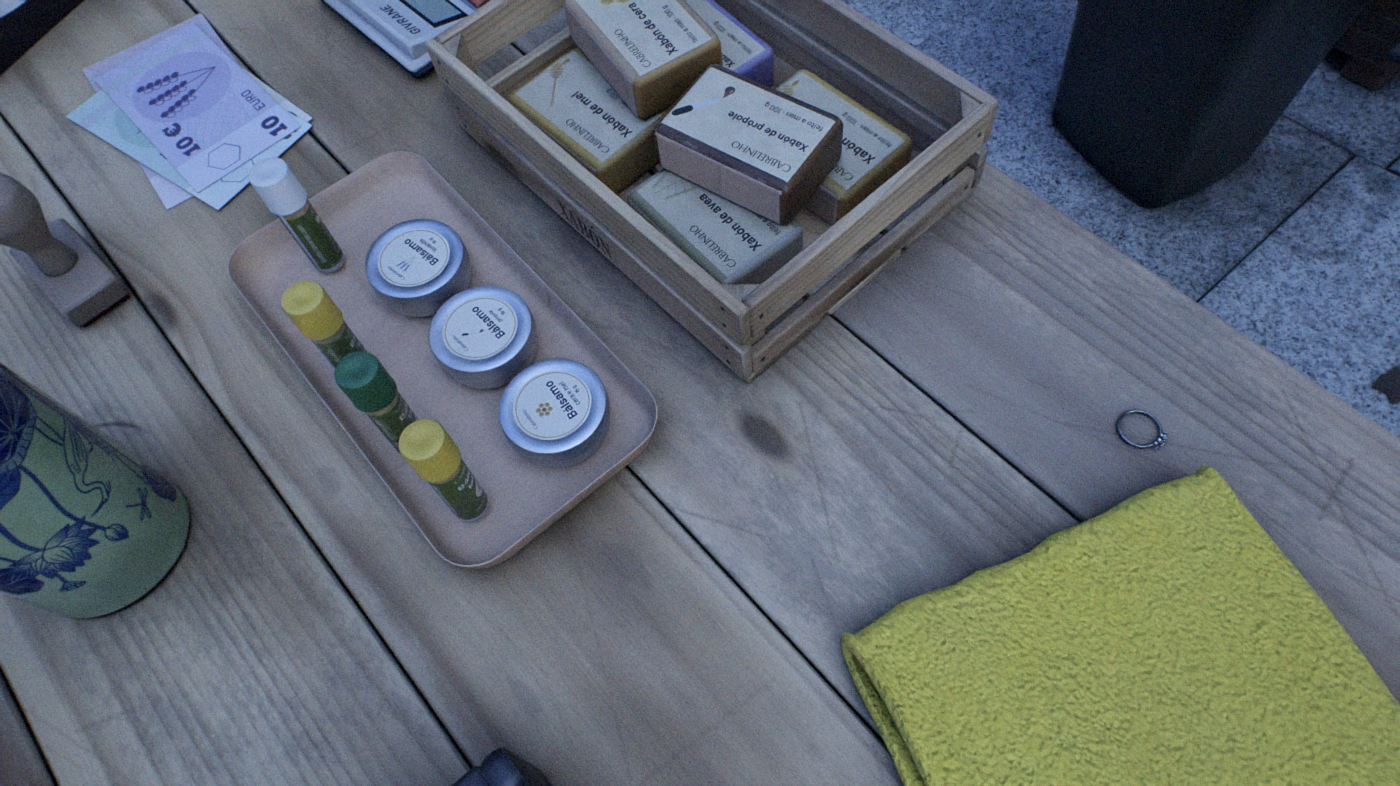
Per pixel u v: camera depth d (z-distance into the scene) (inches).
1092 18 53.11
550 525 16.47
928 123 18.95
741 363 17.00
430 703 15.43
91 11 24.39
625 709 15.10
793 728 14.77
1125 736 13.63
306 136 21.75
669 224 18.07
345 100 22.23
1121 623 14.39
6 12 23.16
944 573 15.76
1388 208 56.18
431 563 16.54
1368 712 13.53
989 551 15.88
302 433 18.00
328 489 17.39
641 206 18.38
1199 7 46.10
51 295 19.15
